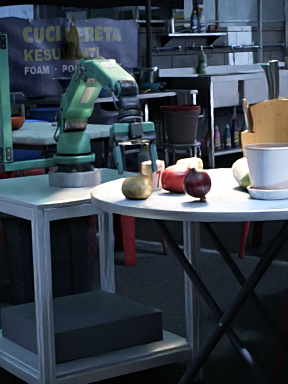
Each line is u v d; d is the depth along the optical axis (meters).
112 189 2.705
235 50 9.780
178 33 9.099
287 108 2.727
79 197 2.936
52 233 4.253
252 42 9.579
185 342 3.225
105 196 2.582
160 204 2.425
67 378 2.951
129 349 3.169
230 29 9.692
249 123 2.799
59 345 3.040
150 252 5.364
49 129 4.779
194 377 3.018
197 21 9.184
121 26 8.494
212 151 8.490
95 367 3.035
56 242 4.259
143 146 8.662
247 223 5.124
